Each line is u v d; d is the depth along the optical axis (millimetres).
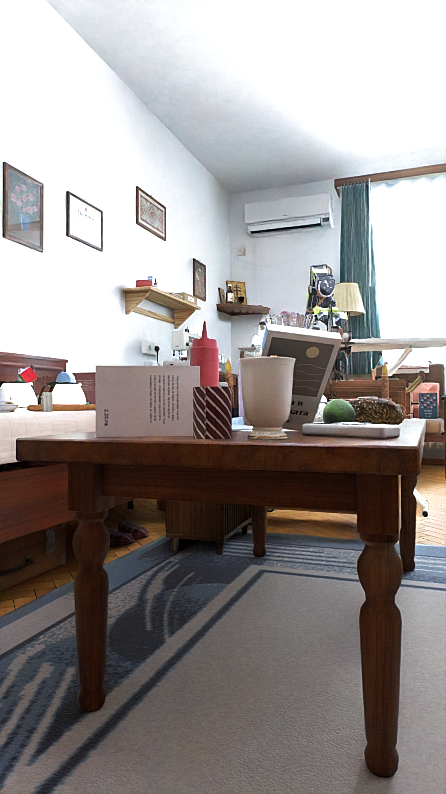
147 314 3756
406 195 4838
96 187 3218
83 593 934
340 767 794
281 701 971
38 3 2751
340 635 1246
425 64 3353
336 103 3784
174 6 2855
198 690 1009
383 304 4700
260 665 1105
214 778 772
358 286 4777
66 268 2943
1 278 2494
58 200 2885
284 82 3534
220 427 815
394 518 762
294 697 984
